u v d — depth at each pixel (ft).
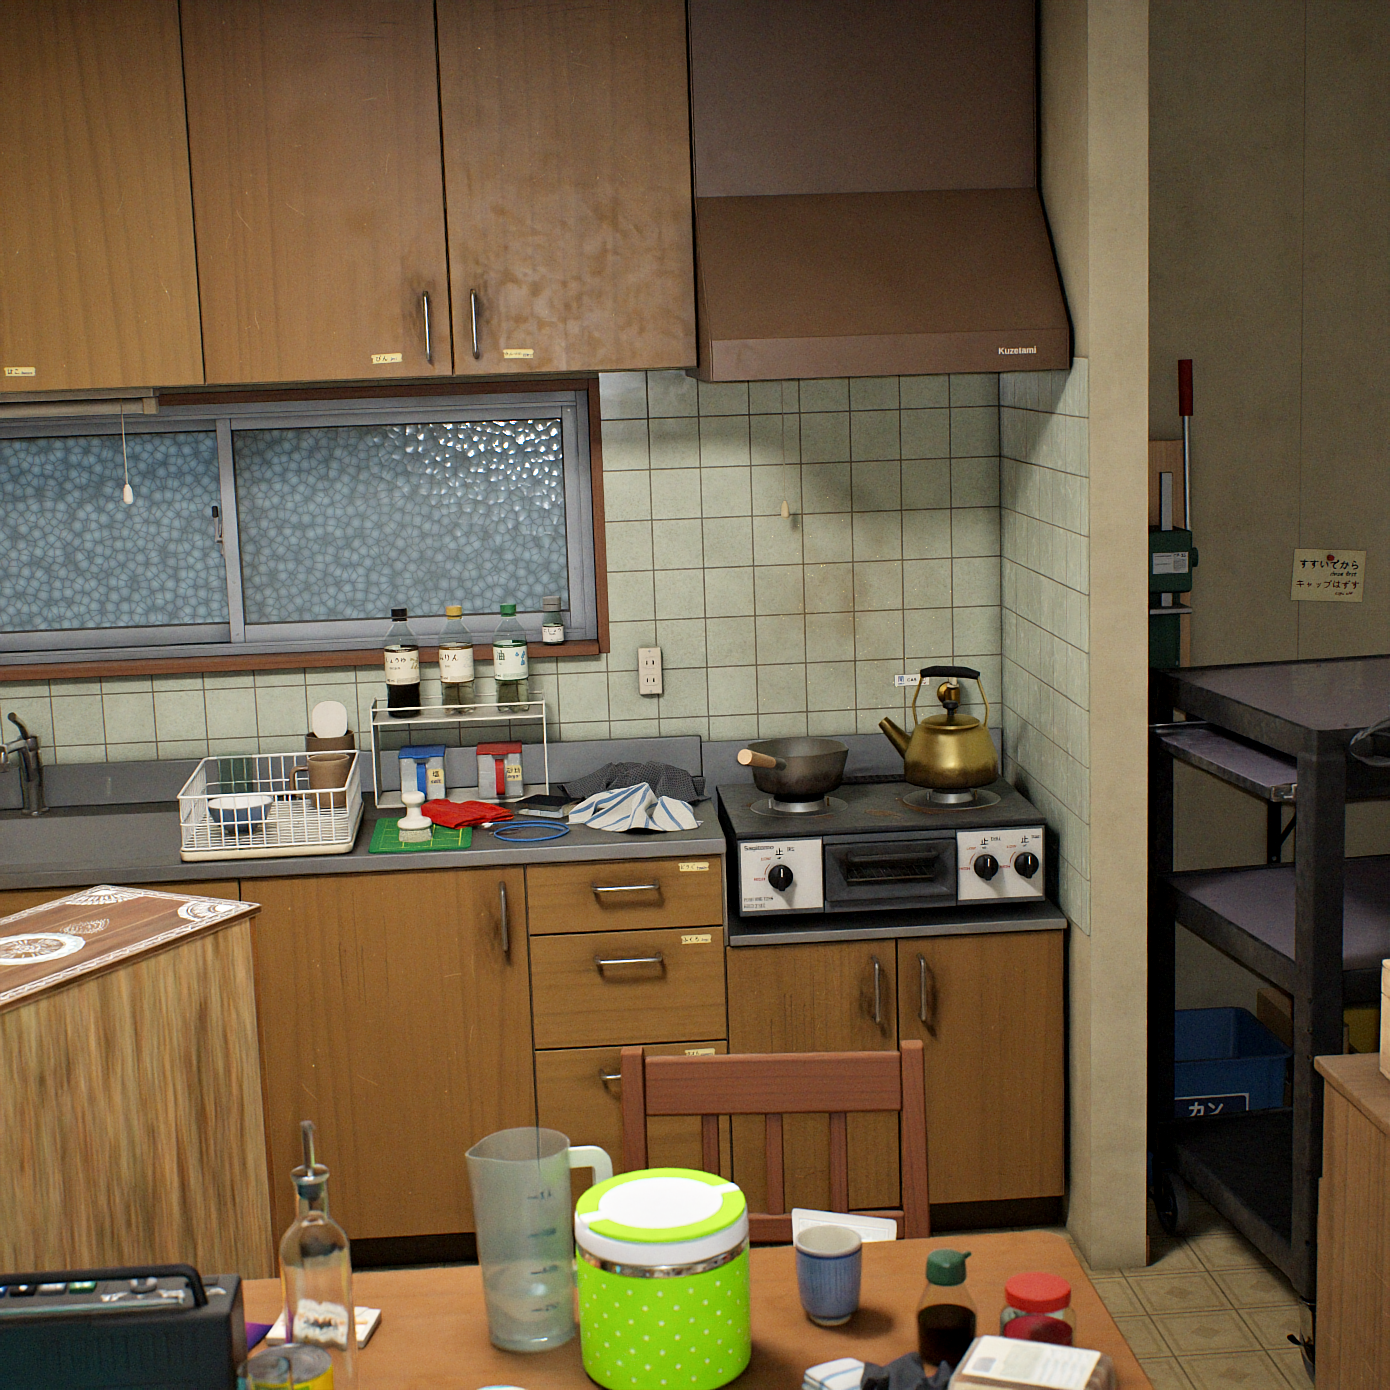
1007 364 11.962
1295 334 14.036
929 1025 12.742
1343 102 13.809
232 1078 9.888
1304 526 14.254
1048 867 13.158
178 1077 9.562
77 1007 8.986
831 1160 8.773
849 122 12.419
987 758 13.006
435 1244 12.987
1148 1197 13.608
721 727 14.176
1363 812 14.613
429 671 13.975
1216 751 11.743
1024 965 12.723
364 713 13.990
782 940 12.555
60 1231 8.962
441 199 12.325
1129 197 11.573
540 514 14.101
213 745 13.953
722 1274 6.536
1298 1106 11.014
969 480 14.024
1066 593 12.391
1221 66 13.716
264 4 12.078
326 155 12.238
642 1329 6.498
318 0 12.095
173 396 13.562
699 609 14.036
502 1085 12.612
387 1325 7.112
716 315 11.922
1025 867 12.622
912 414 13.925
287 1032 12.465
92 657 13.965
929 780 12.988
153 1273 6.247
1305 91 13.780
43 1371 6.209
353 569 14.072
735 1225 6.577
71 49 12.042
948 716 13.119
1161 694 12.514
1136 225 11.600
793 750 13.417
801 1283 7.006
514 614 13.572
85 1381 6.227
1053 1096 12.873
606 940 12.512
